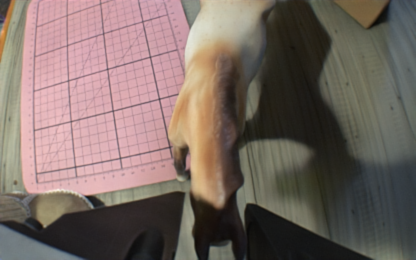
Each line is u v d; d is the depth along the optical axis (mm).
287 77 250
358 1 232
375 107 217
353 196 191
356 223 180
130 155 247
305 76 246
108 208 73
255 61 148
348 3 248
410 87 214
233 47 138
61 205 209
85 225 59
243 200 213
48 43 324
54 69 305
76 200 222
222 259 195
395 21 246
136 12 315
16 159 271
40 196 232
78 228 57
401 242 159
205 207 83
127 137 255
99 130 263
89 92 283
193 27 159
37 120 282
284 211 201
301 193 204
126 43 299
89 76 291
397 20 246
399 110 209
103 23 318
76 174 249
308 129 225
